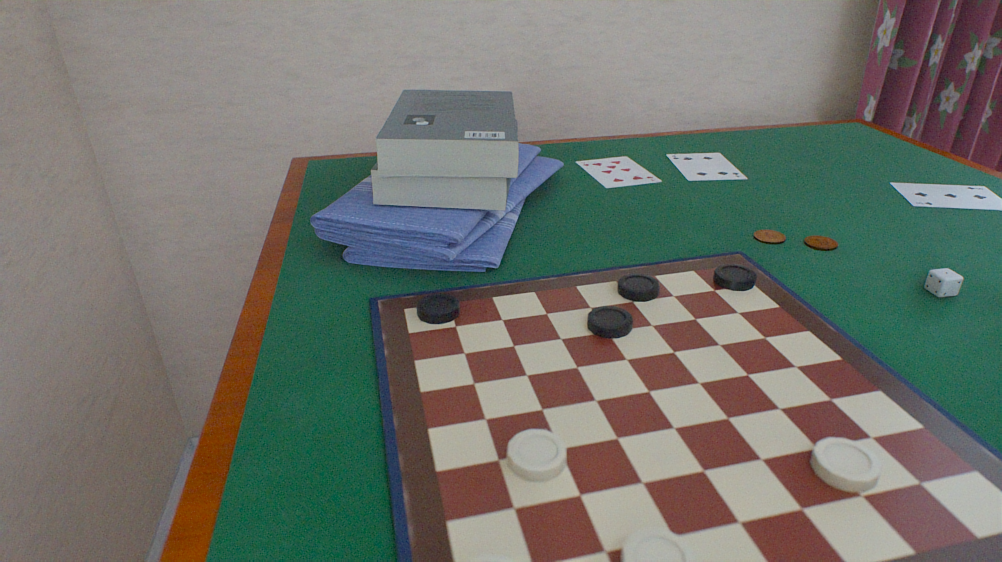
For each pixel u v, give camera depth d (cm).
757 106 104.6
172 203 95.3
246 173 95.2
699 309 44.5
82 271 83.4
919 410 35.0
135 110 88.5
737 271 47.9
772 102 104.7
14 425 66.2
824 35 100.9
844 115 108.2
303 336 43.0
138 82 86.9
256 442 34.1
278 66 89.0
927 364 39.2
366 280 49.7
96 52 84.4
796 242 54.3
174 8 83.6
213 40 86.1
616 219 59.1
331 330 43.6
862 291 47.0
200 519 29.9
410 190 52.3
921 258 51.4
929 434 33.4
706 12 96.0
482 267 50.7
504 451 32.8
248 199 97.1
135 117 88.9
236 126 91.8
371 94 93.0
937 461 31.7
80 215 84.4
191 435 115.3
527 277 49.7
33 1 78.1
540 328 42.8
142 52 85.3
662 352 40.1
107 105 87.6
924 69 94.4
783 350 40.1
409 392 37.1
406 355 40.3
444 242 49.1
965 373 38.3
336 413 36.1
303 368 39.8
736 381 37.5
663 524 28.7
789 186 65.8
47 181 77.2
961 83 96.1
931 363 39.3
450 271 50.7
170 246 98.3
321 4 86.4
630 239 55.4
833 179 67.4
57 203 78.9
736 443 33.0
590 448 32.9
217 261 100.8
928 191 63.8
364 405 36.7
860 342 41.3
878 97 95.5
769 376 37.9
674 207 61.4
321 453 33.4
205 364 109.0
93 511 80.1
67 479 75.0
